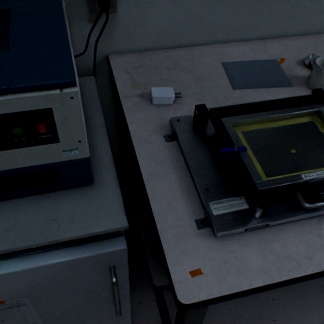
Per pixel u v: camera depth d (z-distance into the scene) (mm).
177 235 698
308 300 1550
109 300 1025
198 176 765
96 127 944
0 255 1121
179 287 632
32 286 851
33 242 722
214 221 695
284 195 690
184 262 663
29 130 650
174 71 1047
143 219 1537
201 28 1109
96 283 925
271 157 755
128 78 1014
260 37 1189
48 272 822
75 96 622
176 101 959
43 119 640
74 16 984
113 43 1072
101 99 1210
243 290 634
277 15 1143
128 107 934
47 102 617
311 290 1579
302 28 1204
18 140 661
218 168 782
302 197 680
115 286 860
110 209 782
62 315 1019
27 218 757
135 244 1681
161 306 1323
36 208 774
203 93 987
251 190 676
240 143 753
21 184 747
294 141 790
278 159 752
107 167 858
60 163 732
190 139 836
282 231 716
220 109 819
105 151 890
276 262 672
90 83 1062
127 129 889
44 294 897
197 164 787
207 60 1092
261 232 712
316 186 697
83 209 778
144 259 1635
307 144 786
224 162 794
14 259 797
